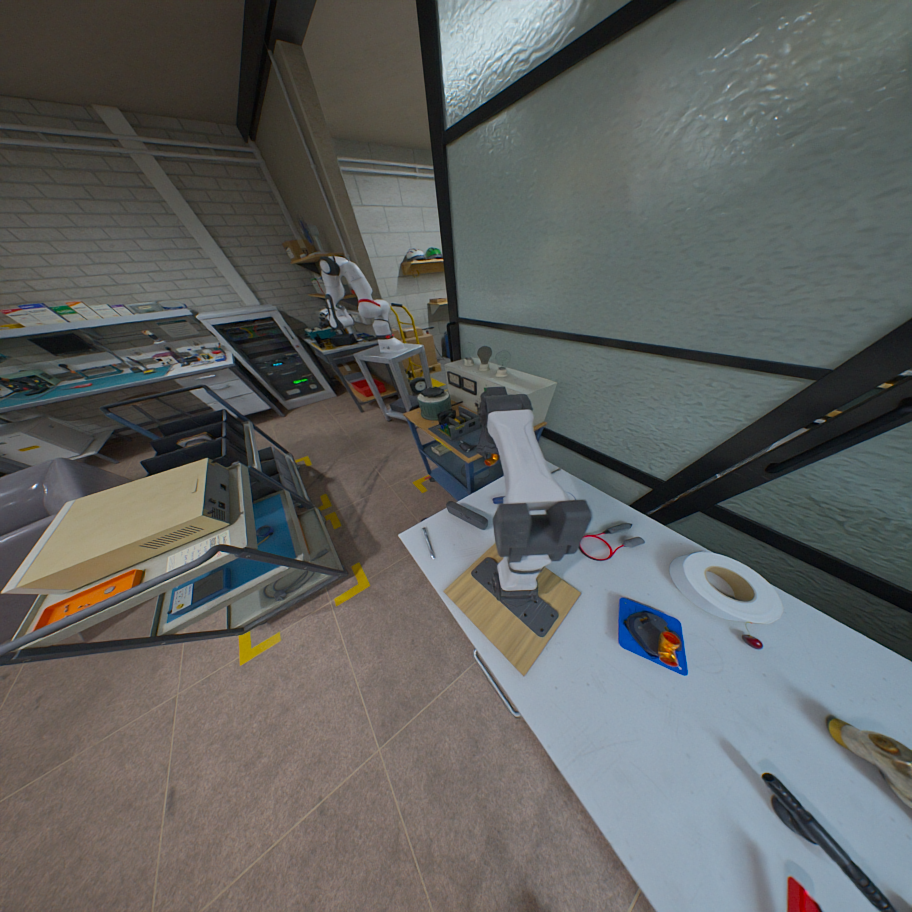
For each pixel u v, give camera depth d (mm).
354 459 1930
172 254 1837
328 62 1205
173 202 1667
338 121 1677
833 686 393
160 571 612
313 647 971
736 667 418
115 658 988
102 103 1338
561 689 412
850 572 570
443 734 767
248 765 745
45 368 1855
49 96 1261
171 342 2126
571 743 366
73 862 638
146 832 665
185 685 906
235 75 1233
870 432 428
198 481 744
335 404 2771
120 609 556
